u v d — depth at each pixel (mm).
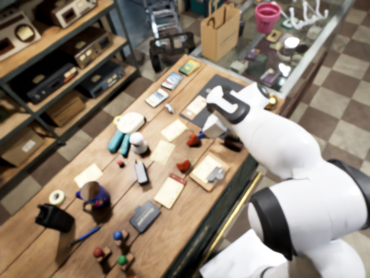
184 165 969
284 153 403
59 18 1709
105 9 1907
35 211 955
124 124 1105
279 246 369
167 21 3246
